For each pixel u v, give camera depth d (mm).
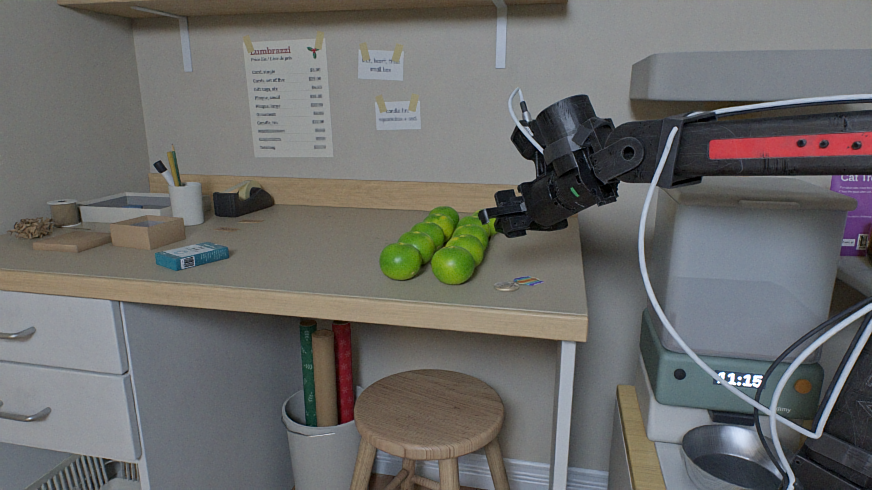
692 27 1152
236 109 1417
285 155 1417
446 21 1254
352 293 780
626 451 784
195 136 1461
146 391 947
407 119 1327
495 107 1277
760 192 659
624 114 1221
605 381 1382
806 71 788
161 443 991
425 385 1163
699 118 523
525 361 1415
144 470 960
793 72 792
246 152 1440
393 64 1302
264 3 1193
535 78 1243
